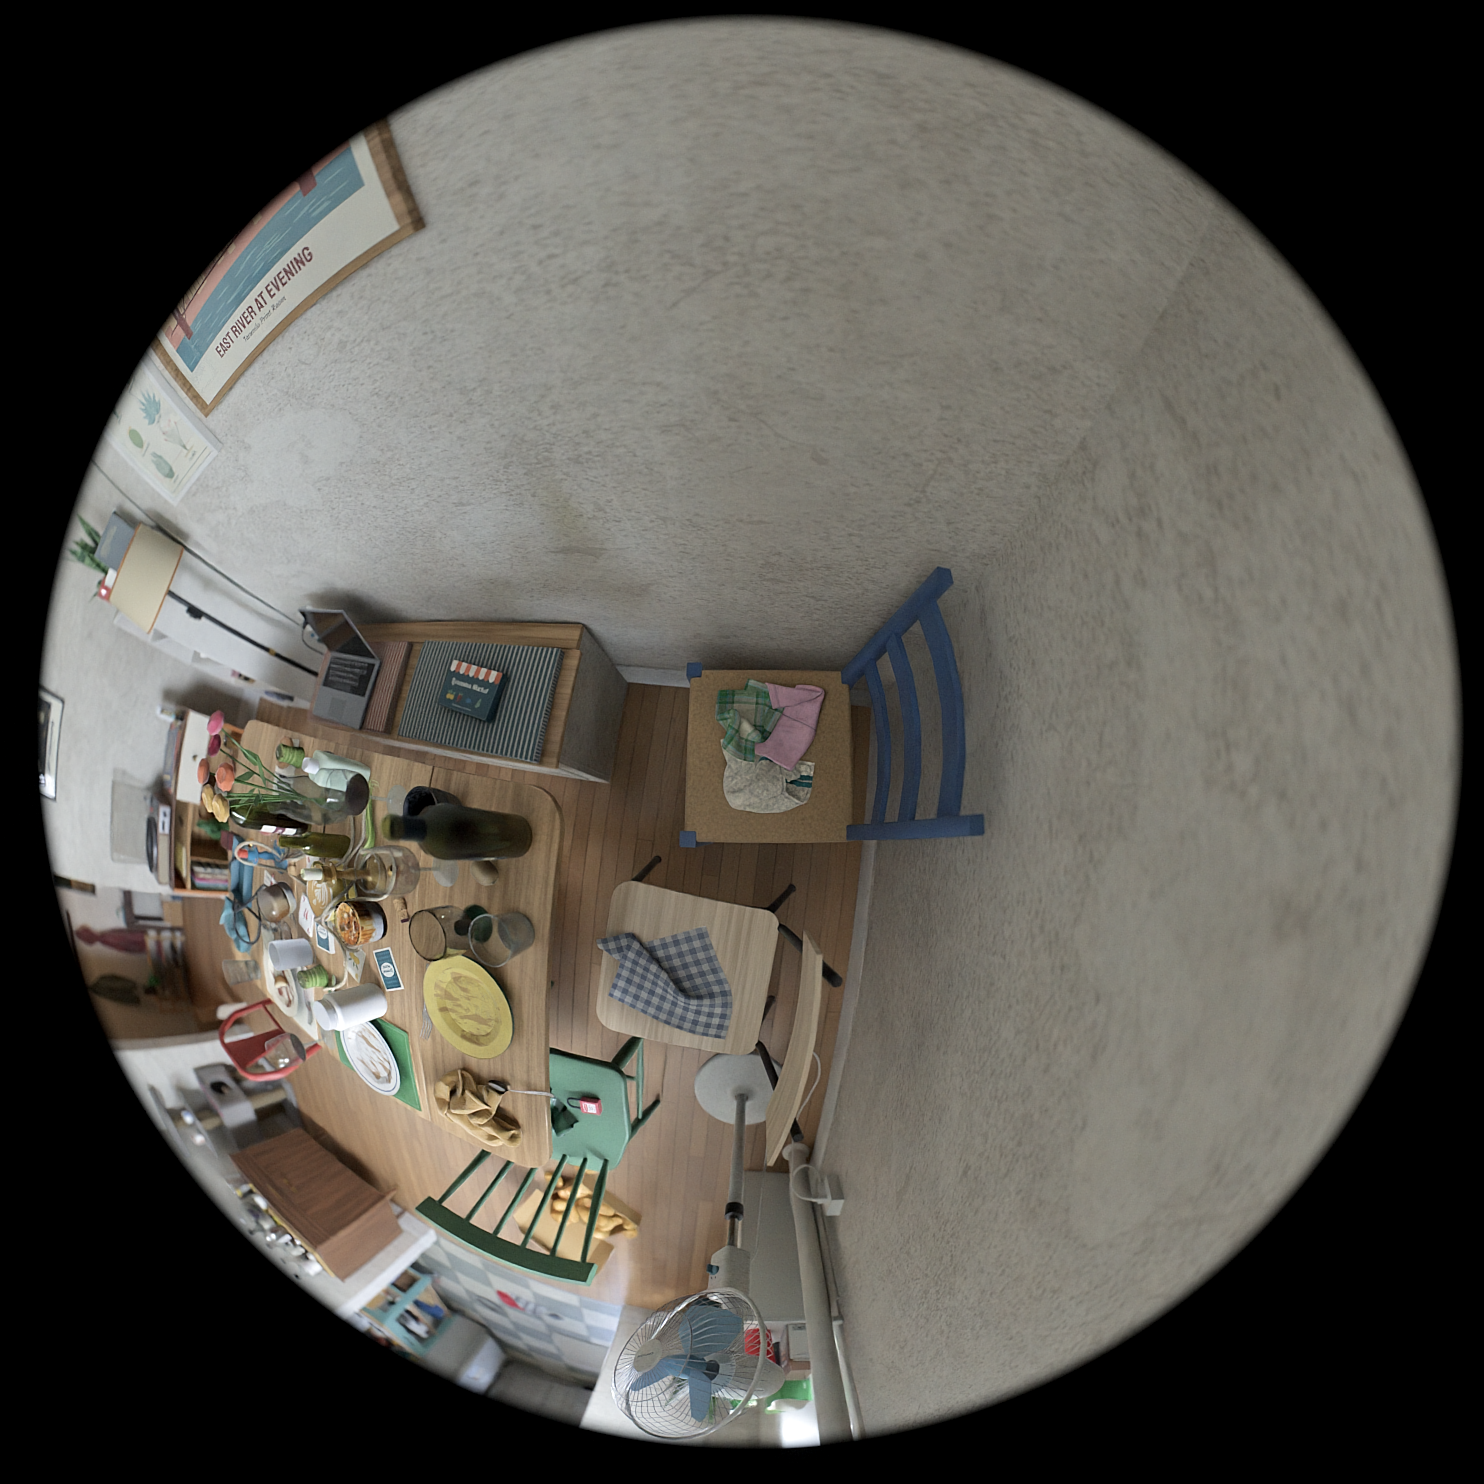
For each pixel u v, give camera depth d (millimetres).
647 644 1190
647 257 237
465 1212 884
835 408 421
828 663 1181
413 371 316
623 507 638
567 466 542
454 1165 984
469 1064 542
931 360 326
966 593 750
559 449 506
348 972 570
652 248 227
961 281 222
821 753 976
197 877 822
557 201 153
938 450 450
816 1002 514
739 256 239
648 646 1204
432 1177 936
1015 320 243
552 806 662
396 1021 553
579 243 209
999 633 617
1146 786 288
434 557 770
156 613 311
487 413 421
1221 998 139
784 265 246
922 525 599
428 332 267
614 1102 775
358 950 578
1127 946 266
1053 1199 181
